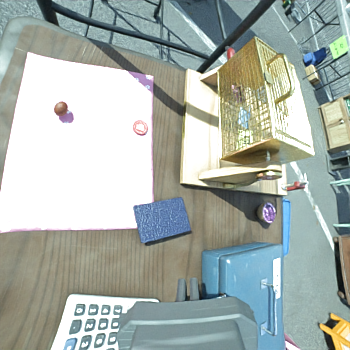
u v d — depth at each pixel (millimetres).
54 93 307
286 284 1553
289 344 385
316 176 2190
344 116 2312
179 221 367
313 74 2751
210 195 431
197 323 124
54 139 296
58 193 284
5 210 239
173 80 448
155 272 337
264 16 2628
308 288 1719
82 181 309
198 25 1694
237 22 2109
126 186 346
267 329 313
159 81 428
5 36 286
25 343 226
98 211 312
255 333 126
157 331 118
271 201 530
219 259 335
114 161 343
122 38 1236
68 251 273
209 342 107
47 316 239
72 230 284
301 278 1684
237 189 452
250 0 2519
